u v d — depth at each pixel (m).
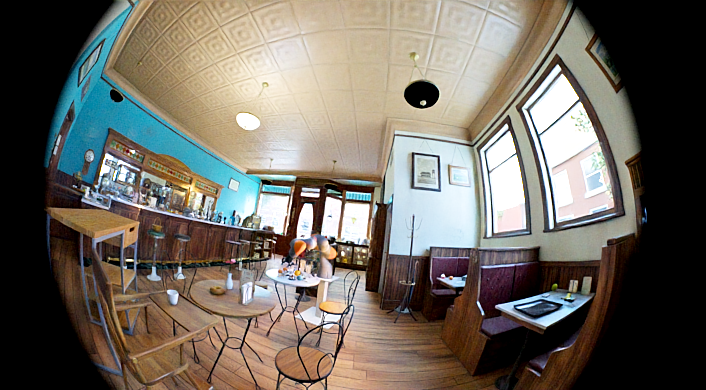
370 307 2.791
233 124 4.084
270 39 1.771
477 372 0.732
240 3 1.069
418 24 1.377
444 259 2.666
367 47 1.897
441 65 1.908
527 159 1.576
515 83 1.484
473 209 2.911
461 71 1.868
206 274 2.630
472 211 2.905
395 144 3.461
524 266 1.192
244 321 1.573
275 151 5.691
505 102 1.886
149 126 2.722
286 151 5.619
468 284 1.418
